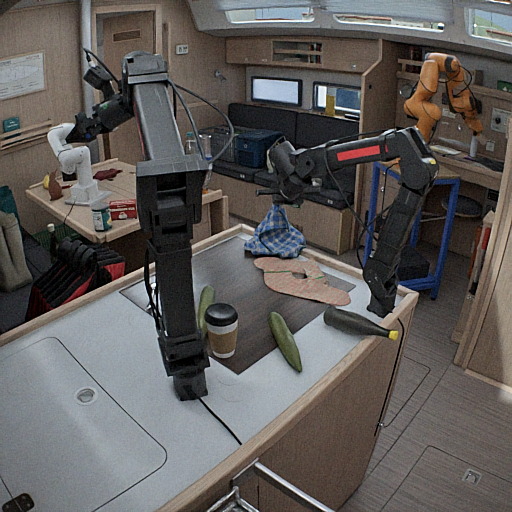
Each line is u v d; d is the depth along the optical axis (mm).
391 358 1055
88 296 1021
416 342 2254
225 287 1096
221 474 593
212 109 3973
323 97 3750
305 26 2827
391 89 2946
